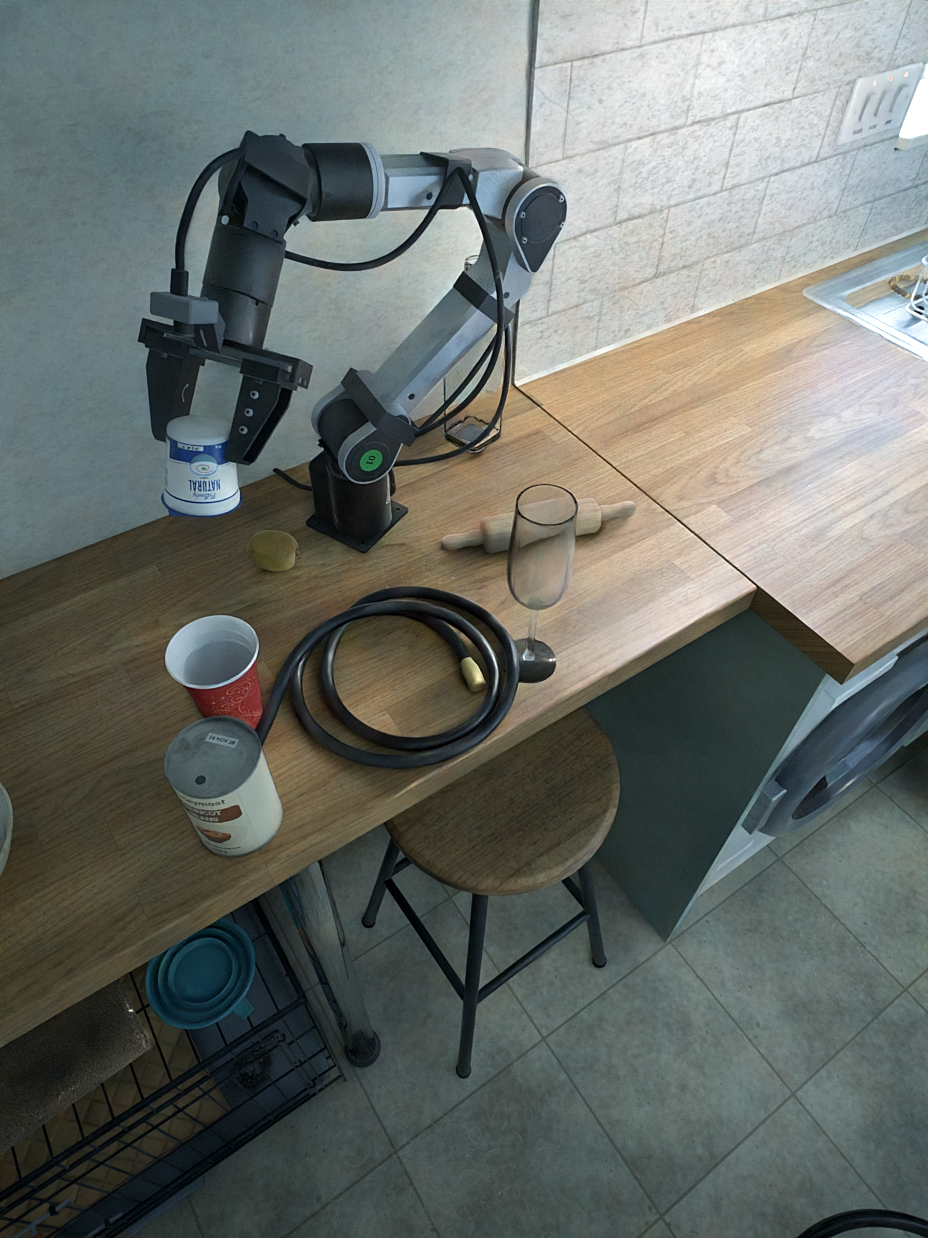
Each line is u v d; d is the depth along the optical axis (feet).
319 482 3.006
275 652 2.751
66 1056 3.082
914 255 4.674
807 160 3.942
